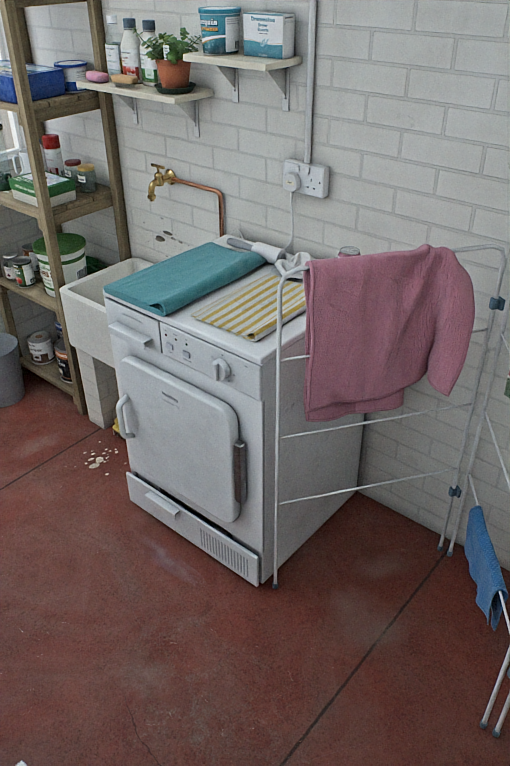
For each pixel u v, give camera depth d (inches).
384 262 58.30
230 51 70.58
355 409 68.86
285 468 73.58
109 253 108.74
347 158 71.38
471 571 69.93
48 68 87.80
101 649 73.50
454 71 59.96
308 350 63.15
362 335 61.69
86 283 97.00
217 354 65.32
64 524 89.31
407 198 68.78
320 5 65.62
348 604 78.23
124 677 70.67
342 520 89.51
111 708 67.80
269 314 68.18
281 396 67.07
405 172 67.62
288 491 76.29
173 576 81.90
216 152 83.46
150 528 88.60
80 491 94.63
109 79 85.67
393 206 70.28
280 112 74.43
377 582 80.85
